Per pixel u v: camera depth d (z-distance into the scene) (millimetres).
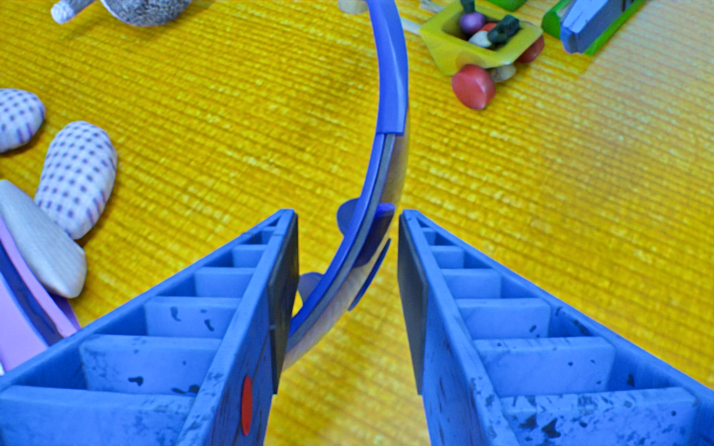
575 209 289
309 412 243
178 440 56
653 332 251
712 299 258
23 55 386
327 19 380
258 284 100
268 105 339
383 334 260
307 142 322
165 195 308
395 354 254
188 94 349
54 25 402
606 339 80
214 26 384
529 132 318
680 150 306
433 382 97
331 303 137
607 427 64
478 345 79
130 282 281
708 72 338
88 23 399
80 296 278
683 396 64
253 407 87
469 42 319
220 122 335
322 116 332
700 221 281
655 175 298
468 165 308
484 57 306
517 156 309
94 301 276
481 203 294
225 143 326
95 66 371
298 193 304
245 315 87
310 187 306
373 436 236
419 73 347
